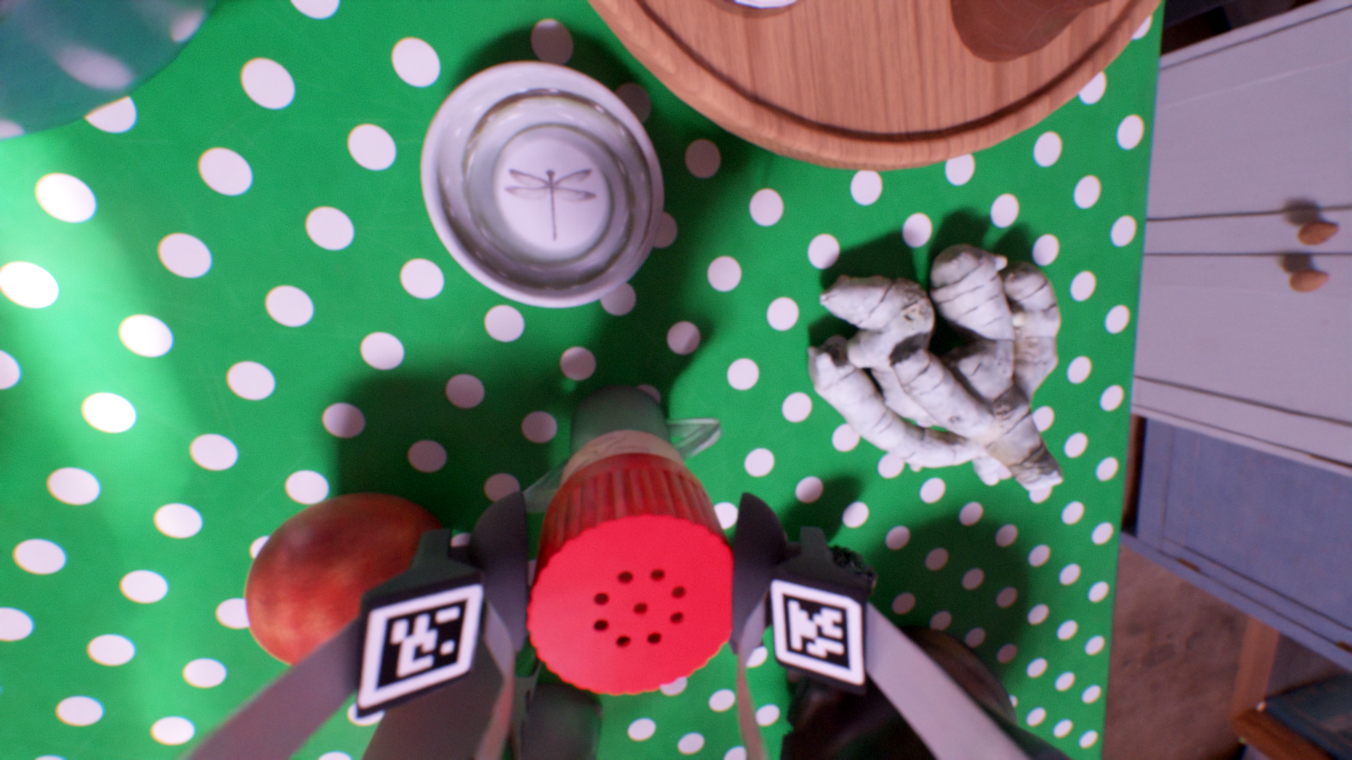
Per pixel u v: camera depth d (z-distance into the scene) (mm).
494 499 248
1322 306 693
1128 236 288
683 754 324
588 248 217
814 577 95
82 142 178
